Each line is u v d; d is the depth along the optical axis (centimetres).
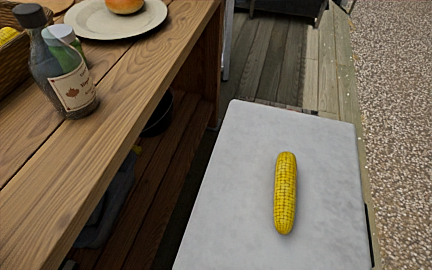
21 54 47.7
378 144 152.4
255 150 63.0
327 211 53.1
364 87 186.7
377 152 148.5
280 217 48.4
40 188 35.6
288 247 48.4
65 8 69.2
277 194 51.4
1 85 45.4
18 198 34.6
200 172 137.5
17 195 34.9
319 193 55.8
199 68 131.9
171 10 71.7
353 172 59.4
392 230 119.4
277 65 202.0
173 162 115.1
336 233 50.2
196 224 50.9
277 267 46.1
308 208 53.5
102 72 52.9
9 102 46.9
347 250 48.2
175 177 110.1
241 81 188.1
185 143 122.2
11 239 31.2
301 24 246.5
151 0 71.0
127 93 48.8
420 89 186.2
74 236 34.1
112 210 89.7
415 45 225.0
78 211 33.8
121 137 41.8
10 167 37.8
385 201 128.7
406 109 172.4
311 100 176.2
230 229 50.4
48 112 45.2
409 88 186.8
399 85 188.8
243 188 56.2
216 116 151.2
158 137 124.2
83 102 42.3
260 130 67.2
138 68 54.0
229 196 54.9
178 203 125.8
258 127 67.9
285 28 240.8
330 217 52.3
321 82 189.3
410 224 121.4
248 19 250.7
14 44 45.4
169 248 112.1
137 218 98.2
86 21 65.7
